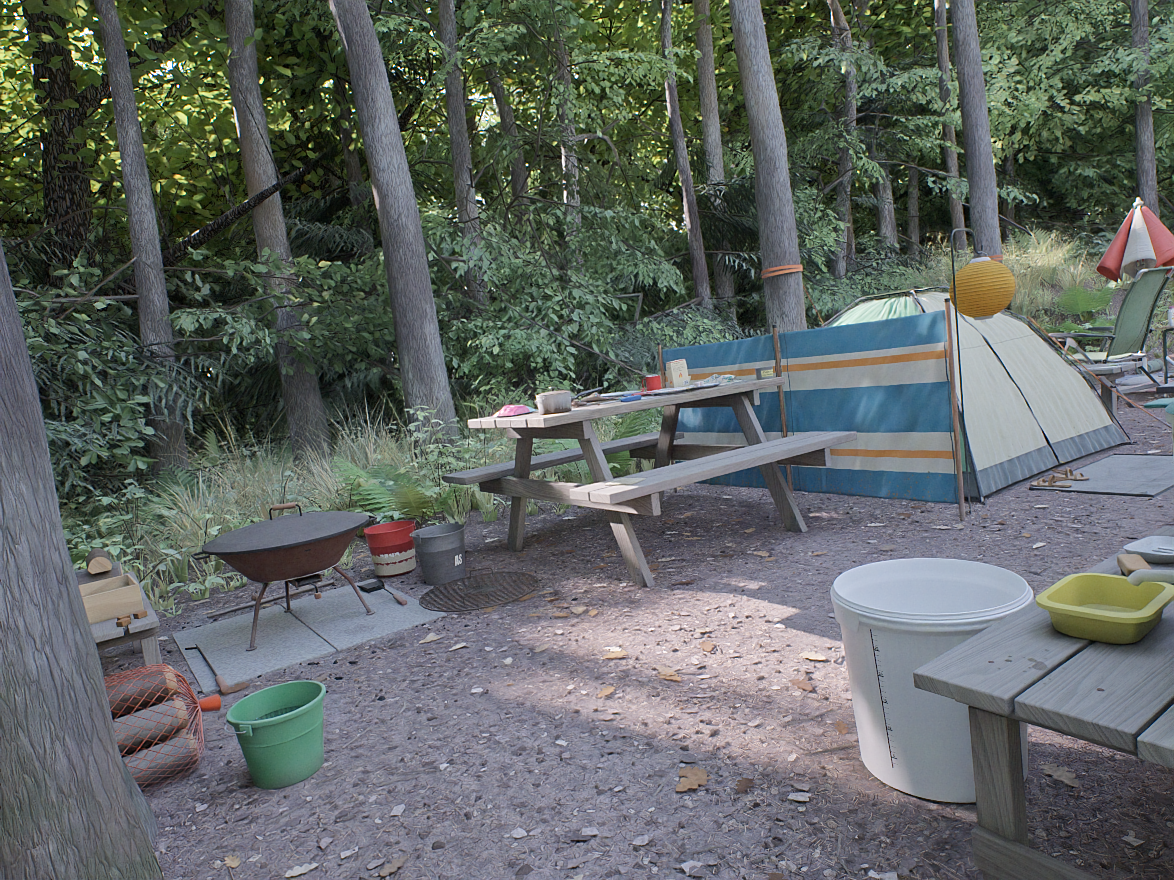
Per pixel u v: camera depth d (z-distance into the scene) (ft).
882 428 12.273
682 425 16.215
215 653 9.591
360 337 21.696
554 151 42.944
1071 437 14.561
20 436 4.621
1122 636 3.624
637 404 10.915
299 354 23.061
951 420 11.295
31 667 4.532
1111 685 3.297
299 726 6.041
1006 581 5.206
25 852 4.460
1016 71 44.164
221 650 9.679
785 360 13.652
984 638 3.917
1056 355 15.475
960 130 46.764
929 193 59.055
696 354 15.501
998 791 3.664
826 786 5.130
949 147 35.115
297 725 6.027
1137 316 20.876
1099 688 3.278
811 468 13.598
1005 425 13.559
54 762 4.597
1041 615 4.120
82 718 4.771
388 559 12.287
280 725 5.946
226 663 9.156
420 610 10.275
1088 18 42.793
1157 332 34.299
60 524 4.947
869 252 40.523
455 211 28.300
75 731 4.715
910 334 11.634
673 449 14.235
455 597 10.315
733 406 12.596
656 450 14.653
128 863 4.902
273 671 8.732
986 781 3.705
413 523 12.581
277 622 10.600
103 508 18.271
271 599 11.826
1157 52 40.133
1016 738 3.632
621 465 19.077
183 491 18.293
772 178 21.989
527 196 26.590
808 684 6.620
